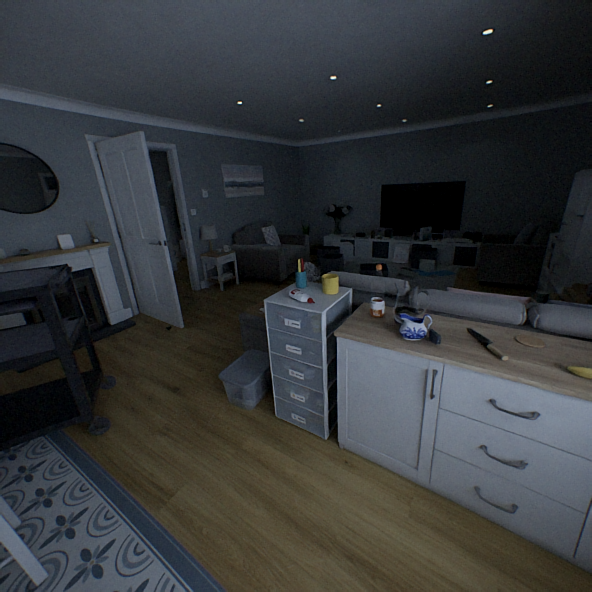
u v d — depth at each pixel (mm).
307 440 1769
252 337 2556
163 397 2207
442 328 1402
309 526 1331
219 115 3664
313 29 1774
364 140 5564
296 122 4315
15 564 1293
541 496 1143
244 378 1986
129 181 2980
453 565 1191
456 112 4289
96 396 2004
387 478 1522
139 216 3077
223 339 3013
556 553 1217
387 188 5539
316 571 1186
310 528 1324
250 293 4279
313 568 1194
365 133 5485
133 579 1204
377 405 1442
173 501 1471
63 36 1775
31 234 2801
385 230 5702
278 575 1181
